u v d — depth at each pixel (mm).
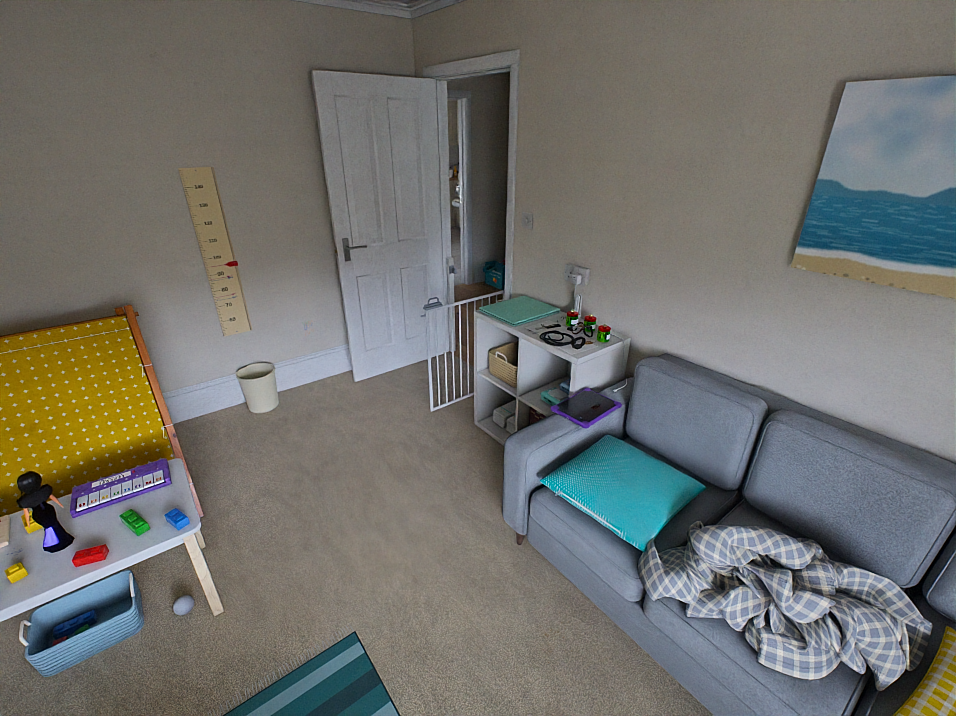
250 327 2996
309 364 3340
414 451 2661
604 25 1933
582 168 2218
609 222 2180
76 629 1693
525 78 2345
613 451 1770
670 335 2085
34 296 2311
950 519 1219
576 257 2400
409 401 3155
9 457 1874
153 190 2451
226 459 2597
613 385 2170
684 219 1887
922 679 1089
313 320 3258
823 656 1160
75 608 1721
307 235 3025
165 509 1635
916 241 1325
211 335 2882
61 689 1526
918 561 1298
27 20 1983
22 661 1607
